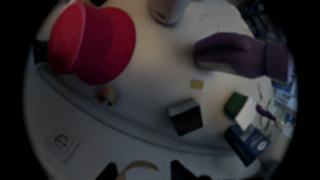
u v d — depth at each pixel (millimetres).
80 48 97
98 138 201
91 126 217
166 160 259
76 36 88
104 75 230
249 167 366
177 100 303
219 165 325
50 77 188
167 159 265
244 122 256
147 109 308
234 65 105
